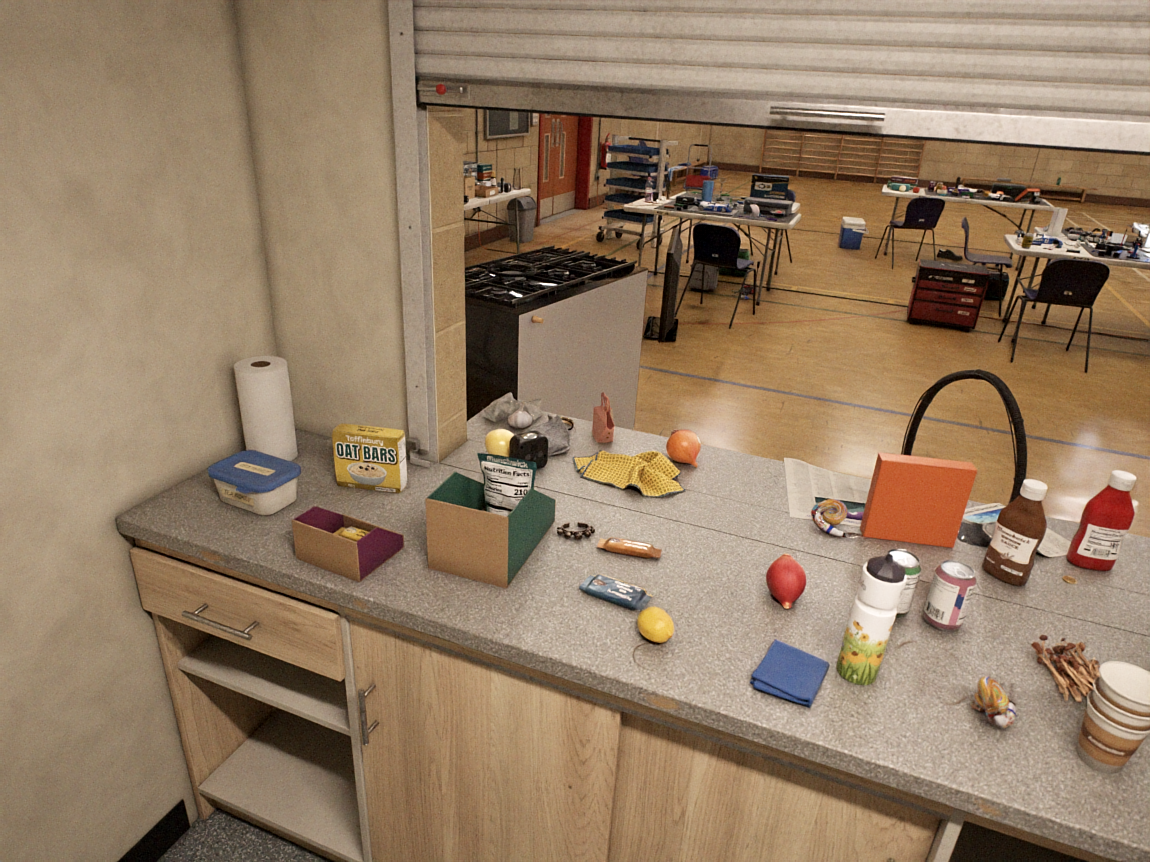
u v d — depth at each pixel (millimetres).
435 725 1438
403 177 1504
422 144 1497
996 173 16031
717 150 17950
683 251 8852
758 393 4815
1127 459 4178
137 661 1645
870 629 1142
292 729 2046
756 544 1538
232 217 1644
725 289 7275
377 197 1582
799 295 7203
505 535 1318
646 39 1255
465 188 6665
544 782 1383
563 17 1286
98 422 1444
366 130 1533
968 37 1088
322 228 1664
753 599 1371
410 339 1647
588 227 10006
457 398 1819
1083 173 15469
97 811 1626
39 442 1345
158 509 1547
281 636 1474
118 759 1651
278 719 2075
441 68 1401
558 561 1450
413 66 1409
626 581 1402
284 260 1737
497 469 1490
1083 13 1031
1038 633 1323
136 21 1356
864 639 1152
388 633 1389
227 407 1740
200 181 1549
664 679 1175
